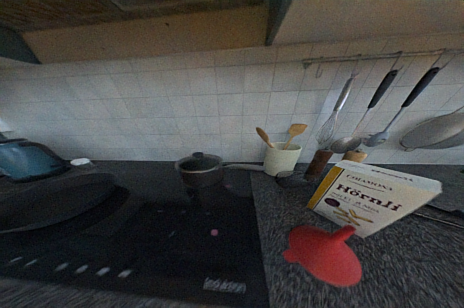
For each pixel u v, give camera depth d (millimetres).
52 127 622
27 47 423
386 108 443
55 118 588
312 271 205
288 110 476
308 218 310
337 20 266
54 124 610
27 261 233
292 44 360
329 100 443
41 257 239
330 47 358
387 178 200
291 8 230
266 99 458
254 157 633
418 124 439
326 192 283
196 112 511
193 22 356
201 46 387
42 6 307
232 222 300
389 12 248
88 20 357
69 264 226
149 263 224
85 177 475
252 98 460
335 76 399
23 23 363
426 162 567
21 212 346
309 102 452
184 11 335
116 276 208
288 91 436
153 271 213
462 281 193
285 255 232
